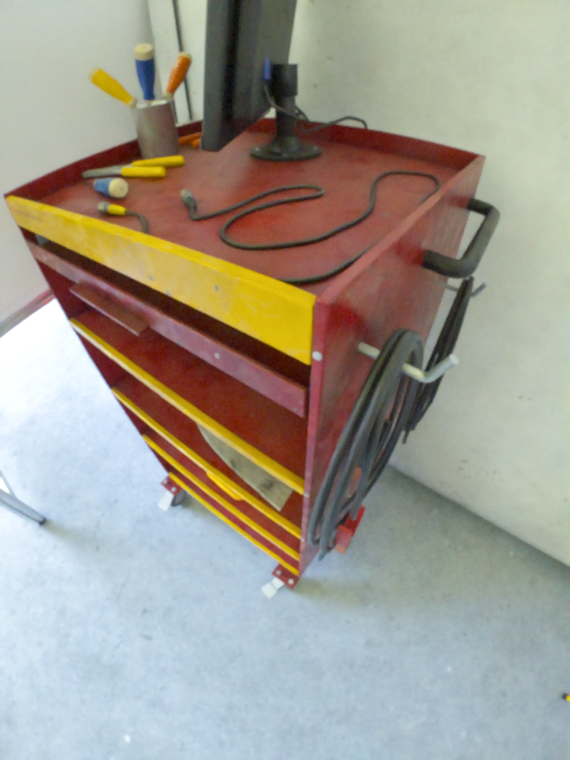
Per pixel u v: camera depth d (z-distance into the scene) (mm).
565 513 893
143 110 458
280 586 993
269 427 457
